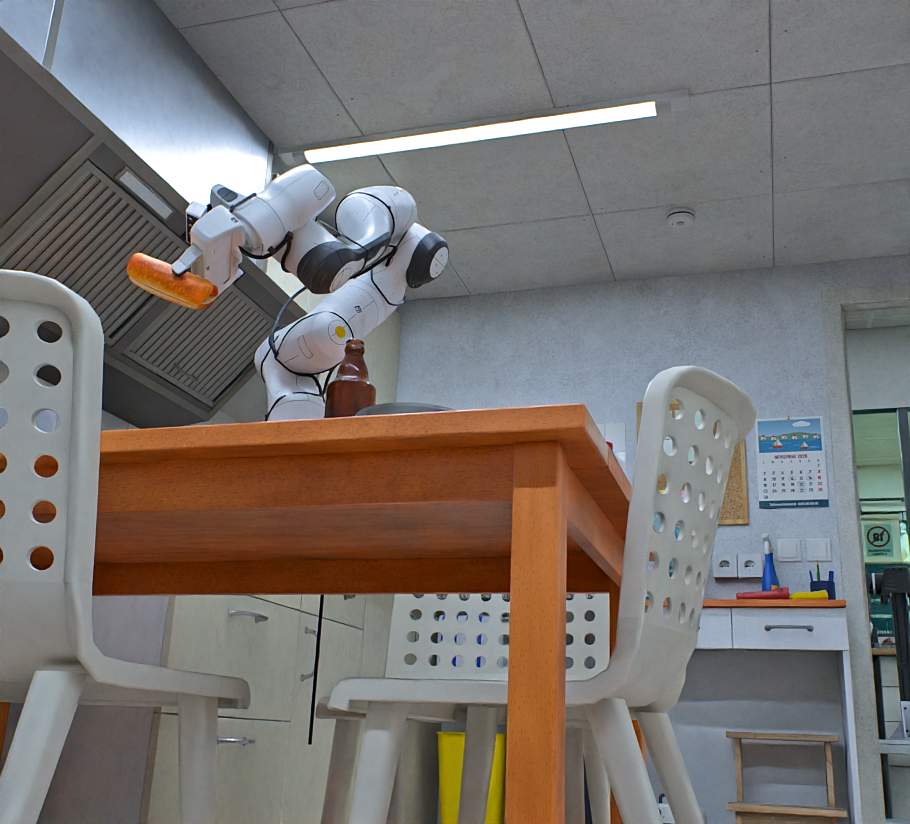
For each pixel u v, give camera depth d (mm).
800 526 3644
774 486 3708
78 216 2237
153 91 2636
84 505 1059
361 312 2004
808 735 3250
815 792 3360
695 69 2839
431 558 1859
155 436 1226
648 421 1220
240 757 2383
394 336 4268
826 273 3898
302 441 1165
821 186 3394
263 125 3181
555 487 1096
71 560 1043
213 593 1968
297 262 1704
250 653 2451
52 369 2591
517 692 1042
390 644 2176
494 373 4180
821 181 3364
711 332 3961
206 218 1517
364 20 2699
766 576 3504
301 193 1642
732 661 3557
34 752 998
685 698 3565
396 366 4273
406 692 1200
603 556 1428
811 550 3595
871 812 3301
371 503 1166
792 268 3944
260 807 2462
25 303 1099
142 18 2605
